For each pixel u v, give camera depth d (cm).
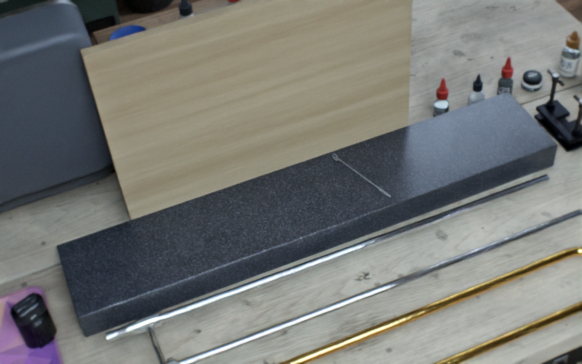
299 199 135.2
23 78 114.4
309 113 136.1
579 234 132.7
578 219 134.8
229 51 122.2
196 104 126.1
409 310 125.1
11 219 143.4
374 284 128.8
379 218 134.0
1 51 110.7
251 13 119.4
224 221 133.0
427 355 119.5
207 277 127.2
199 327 125.5
